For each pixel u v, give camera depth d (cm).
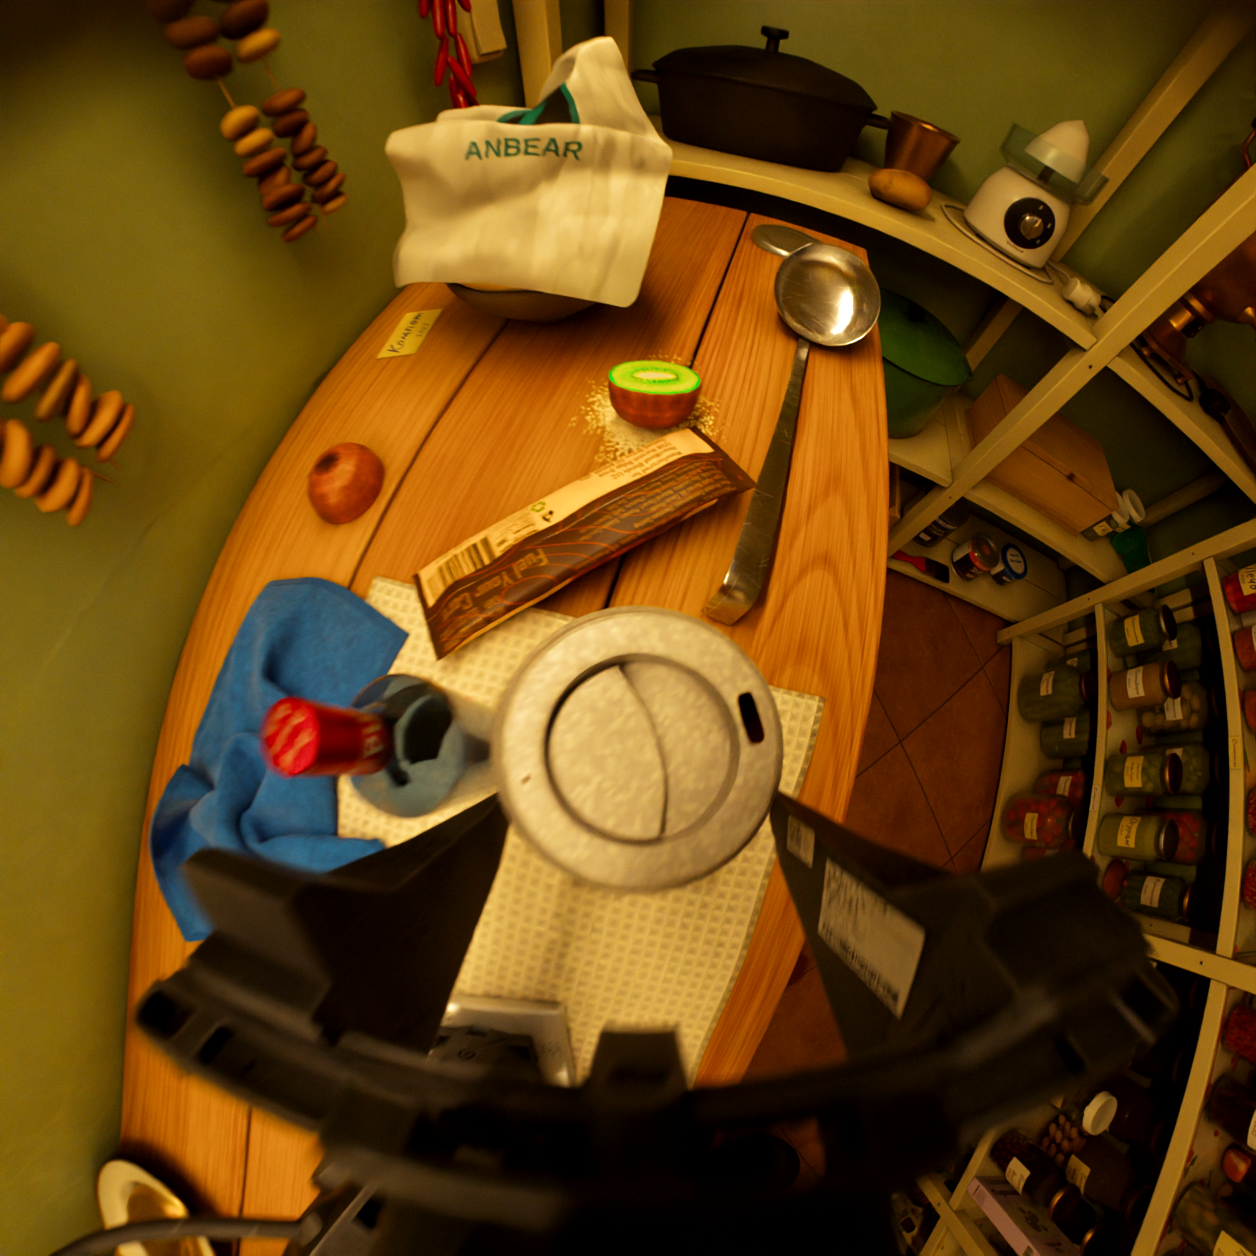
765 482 22.5
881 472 26.2
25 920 8.7
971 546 97.5
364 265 25.8
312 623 22.2
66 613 12.3
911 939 5.1
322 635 22.4
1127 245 28.3
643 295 30.5
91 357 9.6
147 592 18.2
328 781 19.3
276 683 20.5
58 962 9.9
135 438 14.1
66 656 12.5
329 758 6.7
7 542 8.3
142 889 16.9
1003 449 56.0
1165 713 53.9
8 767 9.0
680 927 19.0
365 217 22.5
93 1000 11.5
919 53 21.5
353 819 19.9
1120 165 19.4
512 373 27.7
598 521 21.6
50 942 9.8
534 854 20.0
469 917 8.7
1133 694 56.3
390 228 25.7
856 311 27.6
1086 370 34.1
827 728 21.9
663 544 24.3
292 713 6.3
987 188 28.0
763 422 26.8
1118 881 49.9
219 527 23.5
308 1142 12.8
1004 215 28.3
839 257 24.4
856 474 26.0
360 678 21.6
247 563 23.8
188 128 7.6
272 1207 10.2
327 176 14.2
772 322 30.0
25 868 9.3
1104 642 67.1
